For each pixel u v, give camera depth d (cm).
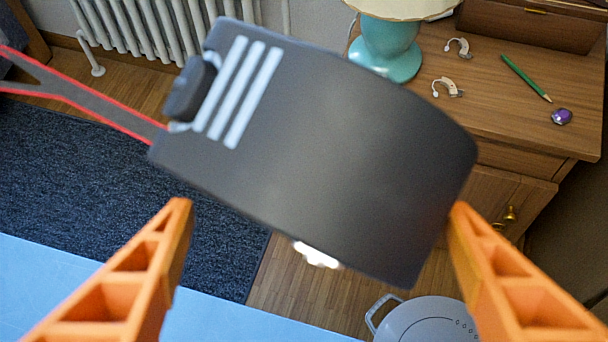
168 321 47.7
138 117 18.1
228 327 47.3
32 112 154.6
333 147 10.8
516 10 83.3
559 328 10.7
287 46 11.5
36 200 139.4
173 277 12.0
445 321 110.7
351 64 11.0
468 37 89.6
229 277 127.0
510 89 83.6
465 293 12.1
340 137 10.9
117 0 127.5
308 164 10.9
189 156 11.9
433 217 12.1
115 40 140.2
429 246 12.6
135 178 142.0
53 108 155.7
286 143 11.0
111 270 11.3
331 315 122.0
